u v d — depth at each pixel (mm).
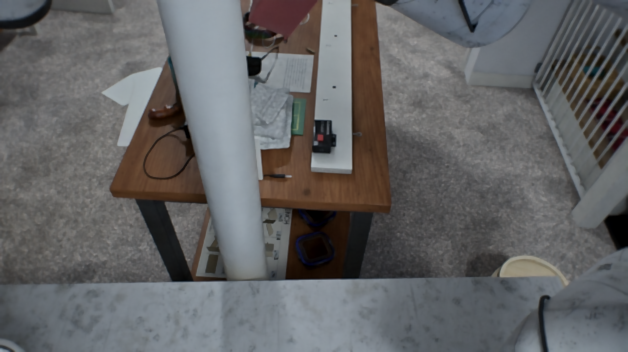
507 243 1906
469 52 2585
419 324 788
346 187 969
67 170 2099
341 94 1144
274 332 771
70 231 1883
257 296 813
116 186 953
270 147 1027
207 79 522
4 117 2318
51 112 2353
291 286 828
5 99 2409
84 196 2004
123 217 1936
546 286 843
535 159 2231
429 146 2269
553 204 2049
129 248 1838
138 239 1867
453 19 382
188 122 599
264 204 961
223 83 533
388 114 2417
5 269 1761
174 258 1214
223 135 593
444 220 1974
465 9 351
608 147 1851
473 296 825
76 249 1828
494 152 2254
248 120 611
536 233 1943
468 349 762
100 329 766
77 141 2222
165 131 1064
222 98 548
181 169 985
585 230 1960
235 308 797
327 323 784
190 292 815
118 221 1922
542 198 2070
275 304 804
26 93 2445
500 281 847
